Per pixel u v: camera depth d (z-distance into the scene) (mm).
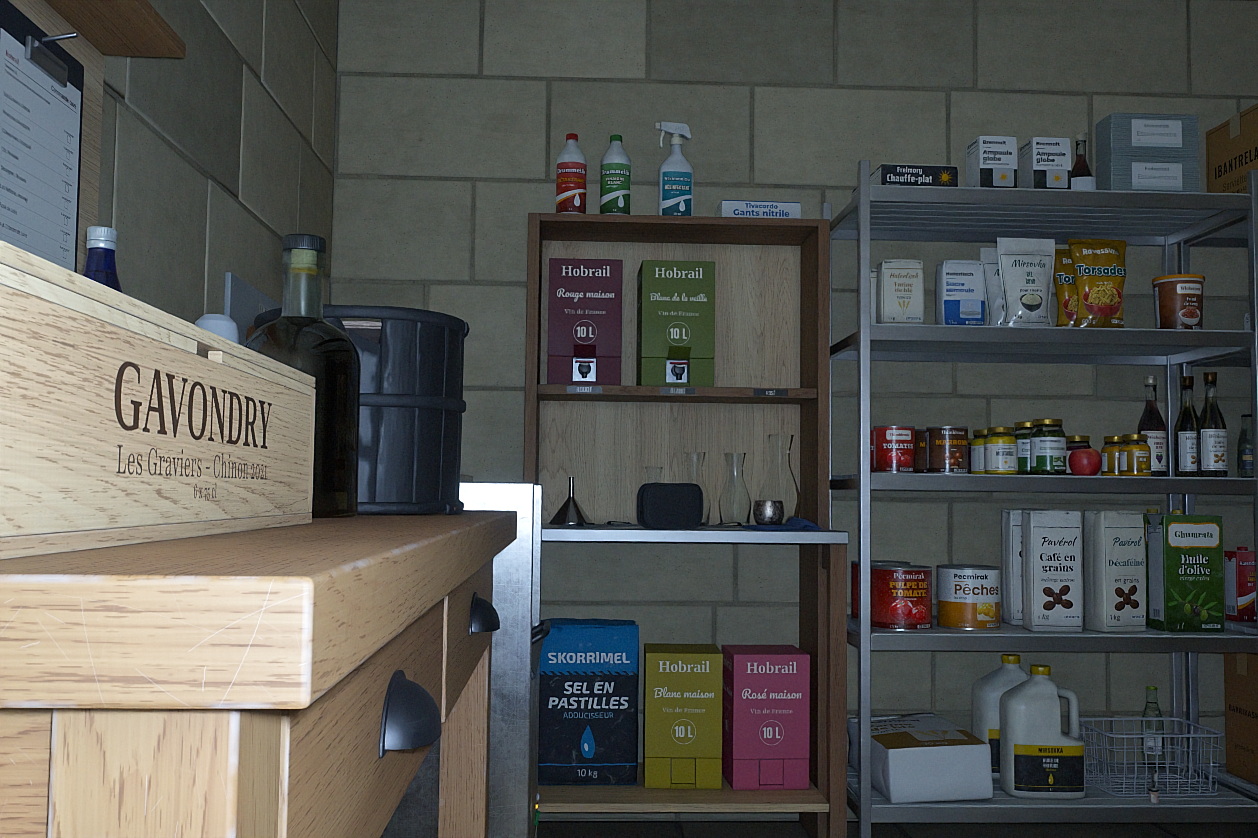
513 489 1724
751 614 3206
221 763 377
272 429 777
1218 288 3322
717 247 3252
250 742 393
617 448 3204
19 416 424
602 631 2925
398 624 526
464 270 3229
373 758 626
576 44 3285
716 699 2887
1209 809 2775
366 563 445
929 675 3216
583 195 3107
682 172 3120
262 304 2470
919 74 3324
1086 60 3349
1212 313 3319
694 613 3199
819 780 2933
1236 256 3331
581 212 3099
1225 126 3190
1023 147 2990
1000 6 3347
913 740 2841
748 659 2887
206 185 2135
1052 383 3284
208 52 2135
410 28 3267
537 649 1948
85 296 482
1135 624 2854
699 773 2875
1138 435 2872
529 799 1725
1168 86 3355
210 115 2152
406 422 1201
